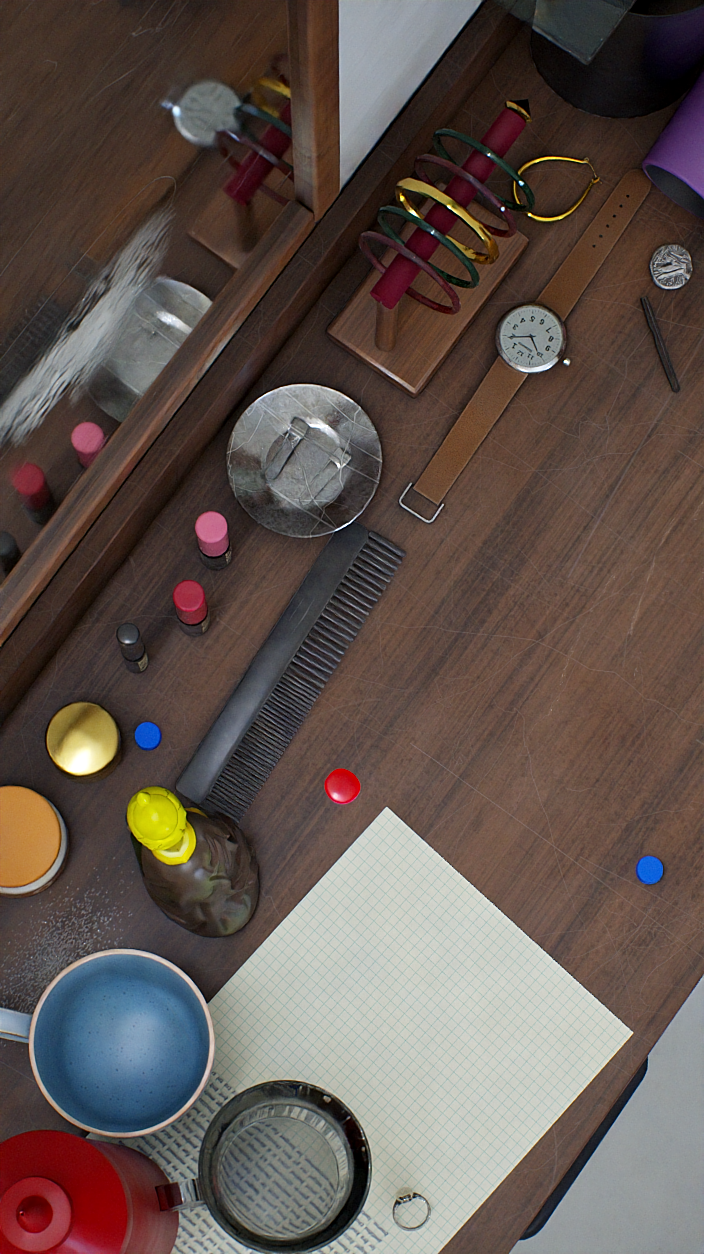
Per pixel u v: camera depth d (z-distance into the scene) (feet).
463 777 5.855
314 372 6.002
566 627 5.910
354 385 5.998
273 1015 5.770
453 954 5.792
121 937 5.797
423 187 5.674
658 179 6.045
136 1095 5.711
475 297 5.990
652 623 5.911
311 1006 5.773
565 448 5.975
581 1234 8.274
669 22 5.598
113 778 5.854
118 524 5.743
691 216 6.064
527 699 5.883
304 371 6.003
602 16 5.623
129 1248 5.189
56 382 4.703
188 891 5.566
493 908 5.808
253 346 5.808
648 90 5.952
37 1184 5.024
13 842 5.692
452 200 5.656
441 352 5.970
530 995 5.778
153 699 5.882
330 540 5.927
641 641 5.905
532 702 5.882
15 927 5.800
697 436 5.980
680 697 5.885
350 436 5.958
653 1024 5.769
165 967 5.554
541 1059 5.755
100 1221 5.059
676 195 6.061
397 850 5.828
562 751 5.865
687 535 5.944
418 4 5.502
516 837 5.834
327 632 5.895
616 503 5.955
